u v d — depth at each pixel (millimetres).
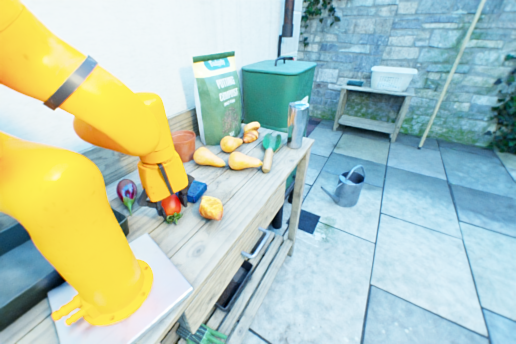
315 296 1249
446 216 1757
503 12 2149
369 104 3143
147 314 390
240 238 578
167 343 932
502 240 1561
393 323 1135
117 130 292
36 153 246
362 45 2851
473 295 1248
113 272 345
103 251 319
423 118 2890
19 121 526
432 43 2504
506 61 2291
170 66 841
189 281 458
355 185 1723
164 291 424
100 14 604
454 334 1093
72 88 246
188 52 895
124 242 366
